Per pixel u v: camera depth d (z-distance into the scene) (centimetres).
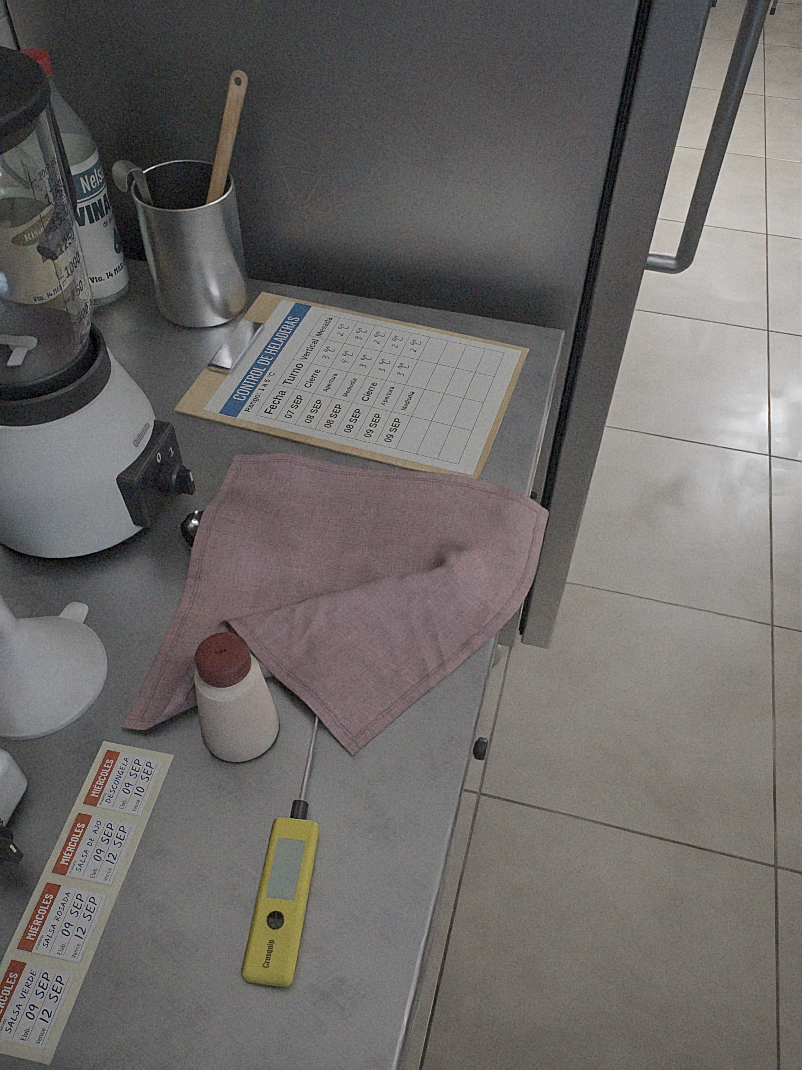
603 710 171.7
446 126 95.3
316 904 62.1
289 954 58.4
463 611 77.8
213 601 78.5
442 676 74.0
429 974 140.8
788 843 155.3
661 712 171.6
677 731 169.0
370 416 94.1
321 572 78.9
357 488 87.8
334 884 63.0
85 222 98.3
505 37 87.3
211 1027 57.1
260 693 65.3
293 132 100.2
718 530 201.9
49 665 69.4
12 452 72.2
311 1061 55.9
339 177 102.9
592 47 86.0
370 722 71.2
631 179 94.8
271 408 94.7
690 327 250.9
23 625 68.5
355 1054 56.2
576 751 166.1
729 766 164.6
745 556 197.1
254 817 66.1
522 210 100.3
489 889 149.5
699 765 164.6
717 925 146.2
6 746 69.5
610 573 193.5
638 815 158.2
